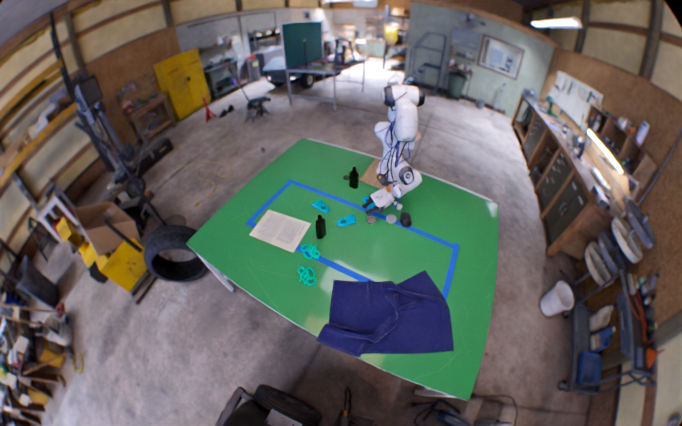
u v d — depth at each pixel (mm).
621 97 837
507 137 3627
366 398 1221
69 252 1920
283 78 4627
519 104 3606
